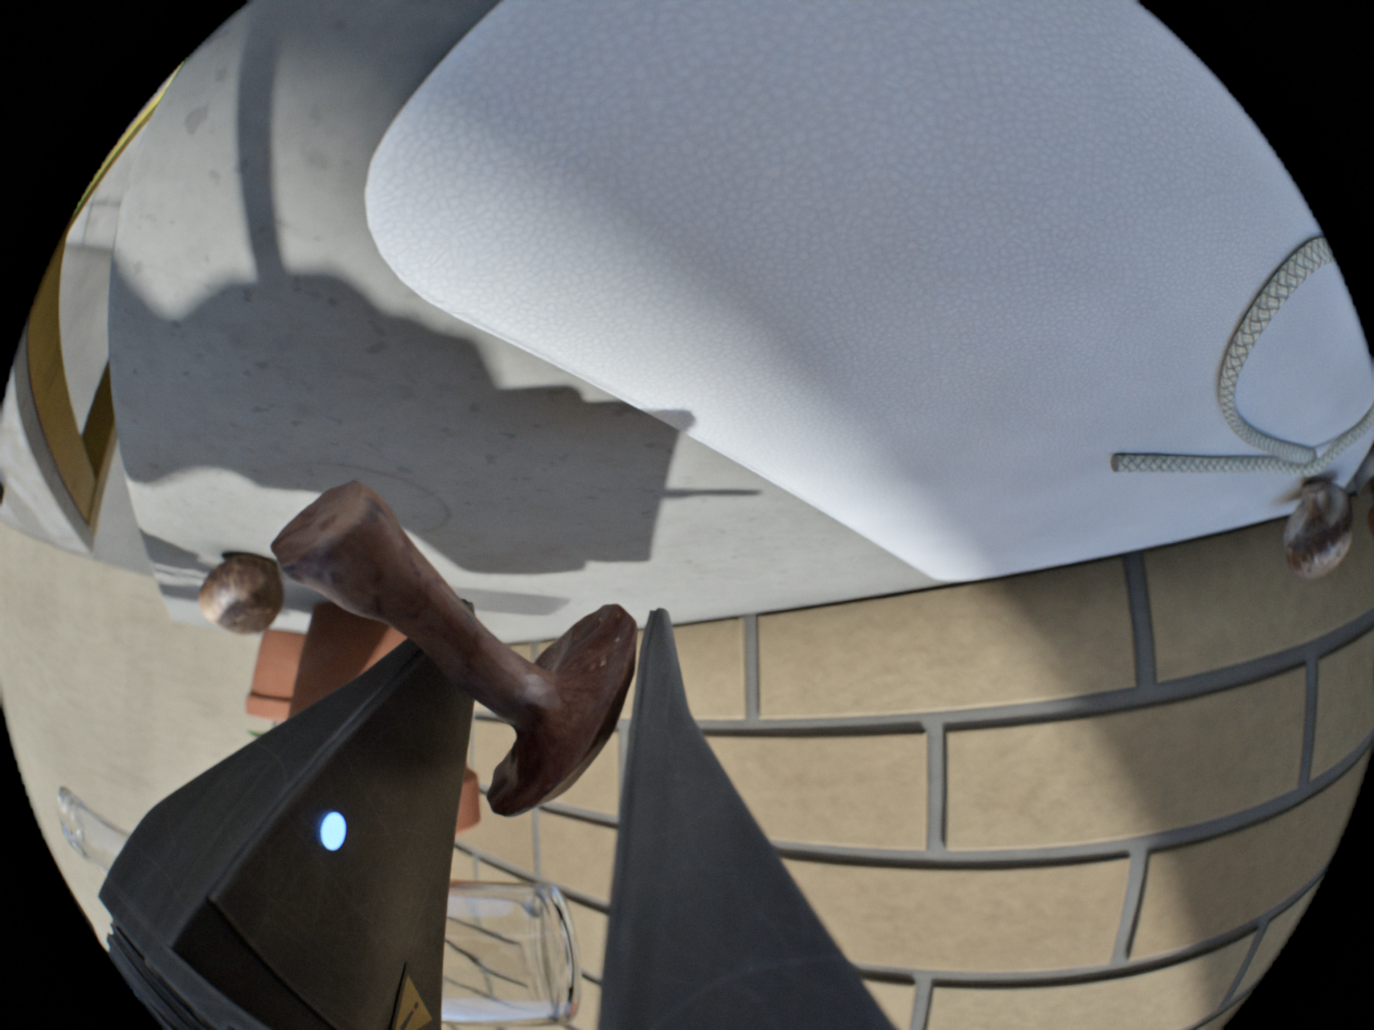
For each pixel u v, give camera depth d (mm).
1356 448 64
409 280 61
